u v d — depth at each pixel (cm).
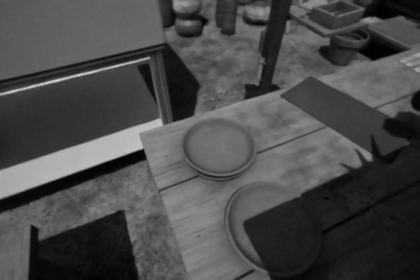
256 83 127.4
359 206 38.0
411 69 64.2
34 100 145.7
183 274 102.6
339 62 210.2
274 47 111.1
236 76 202.6
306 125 50.2
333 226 36.5
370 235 35.0
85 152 118.4
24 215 120.9
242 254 31.3
